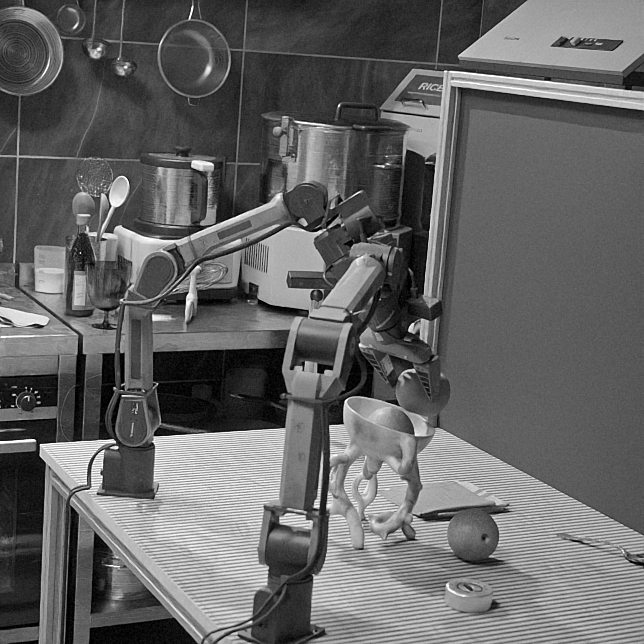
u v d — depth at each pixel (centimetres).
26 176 364.2
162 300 247.9
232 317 349.5
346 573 220.0
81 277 333.9
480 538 225.8
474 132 292.4
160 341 326.3
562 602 215.2
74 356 318.1
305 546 191.1
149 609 341.5
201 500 248.5
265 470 268.2
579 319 262.8
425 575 221.8
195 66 378.0
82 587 332.2
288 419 191.4
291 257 357.2
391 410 233.8
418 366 226.3
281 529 193.3
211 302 366.2
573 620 208.7
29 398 312.9
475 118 291.9
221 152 386.6
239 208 392.5
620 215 251.7
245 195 392.4
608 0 301.3
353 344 194.9
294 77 391.4
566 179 265.3
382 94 404.7
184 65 371.7
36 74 351.5
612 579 226.3
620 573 229.2
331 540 233.9
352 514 231.4
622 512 253.2
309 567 189.6
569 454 266.5
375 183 357.8
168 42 373.3
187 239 238.8
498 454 287.4
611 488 255.7
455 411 301.4
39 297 355.3
